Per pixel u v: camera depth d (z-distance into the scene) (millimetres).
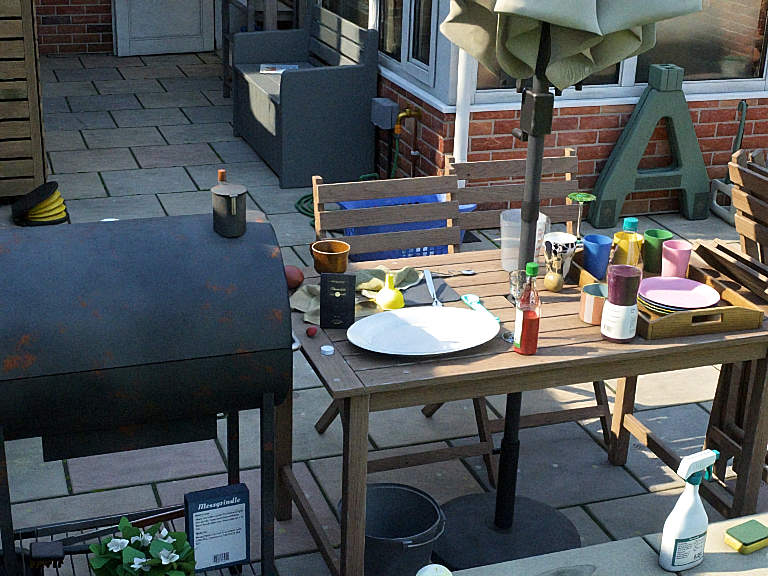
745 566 2547
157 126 7222
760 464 2919
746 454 2919
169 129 7155
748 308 2732
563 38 2480
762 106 5895
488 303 2848
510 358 2559
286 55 6951
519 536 3074
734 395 3367
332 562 2750
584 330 2715
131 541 2131
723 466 3457
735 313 2721
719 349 2749
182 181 6157
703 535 2513
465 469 3519
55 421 2302
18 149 5560
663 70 5441
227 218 2372
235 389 2393
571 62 2566
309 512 2942
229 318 2323
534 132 2692
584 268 3002
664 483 3478
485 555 3006
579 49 2472
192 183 6130
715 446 3450
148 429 2501
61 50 9211
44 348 2210
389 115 5849
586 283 2935
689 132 5627
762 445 2896
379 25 6172
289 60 6969
